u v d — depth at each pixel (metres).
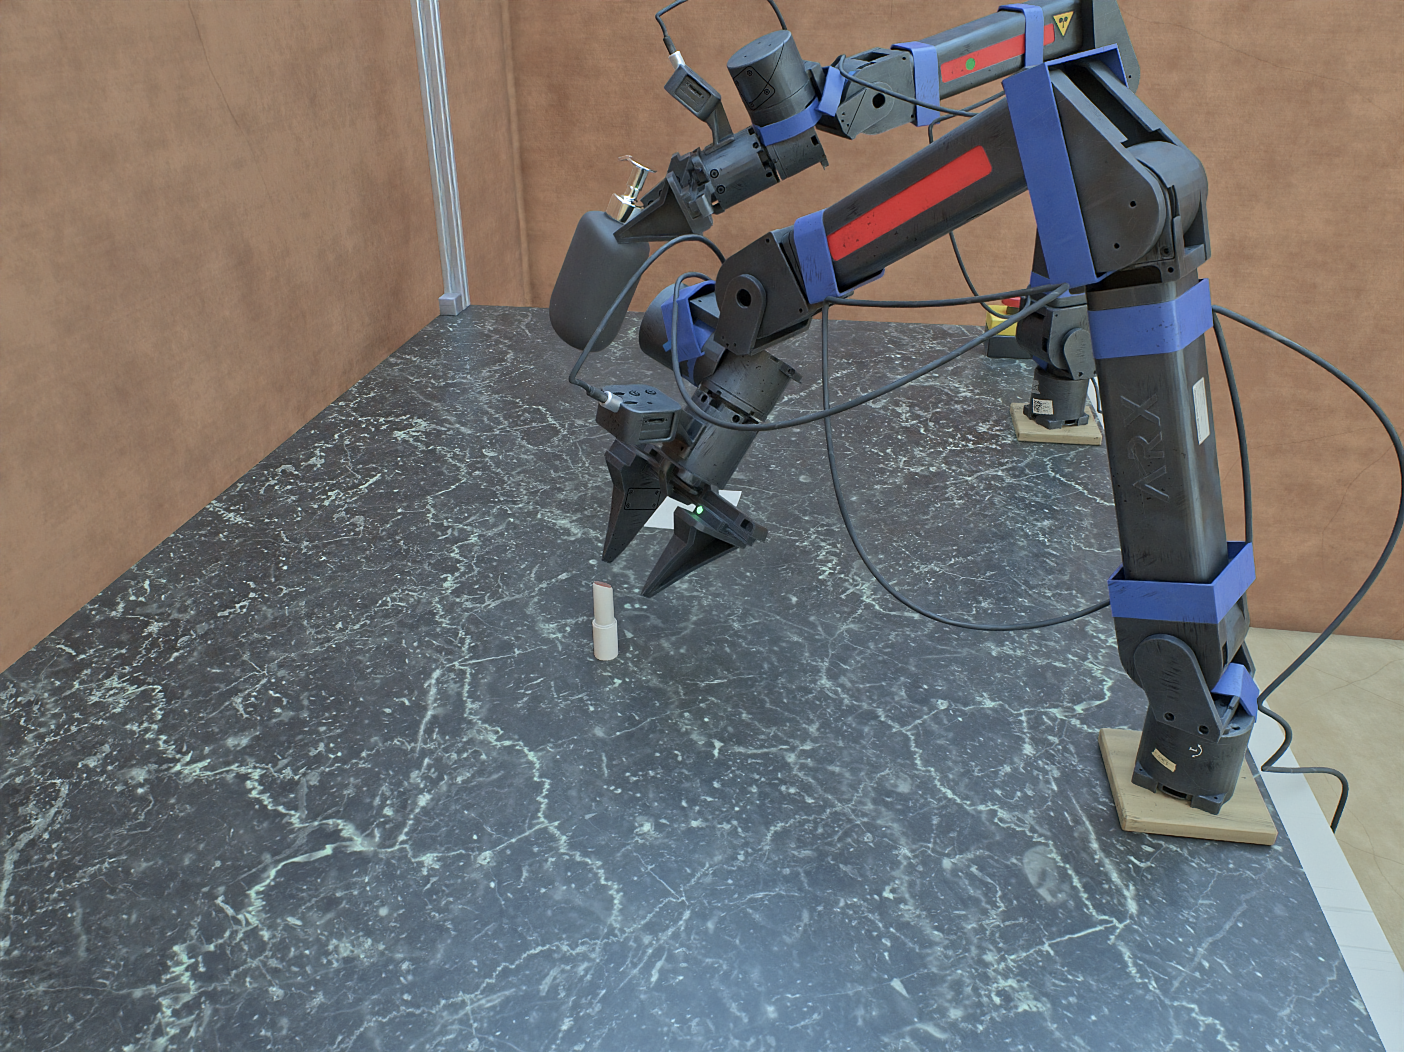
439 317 1.652
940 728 0.776
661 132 2.154
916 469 1.163
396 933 0.616
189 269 1.219
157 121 1.147
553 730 0.776
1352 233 2.024
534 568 0.979
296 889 0.645
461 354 1.500
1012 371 1.431
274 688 0.821
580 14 2.078
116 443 1.124
